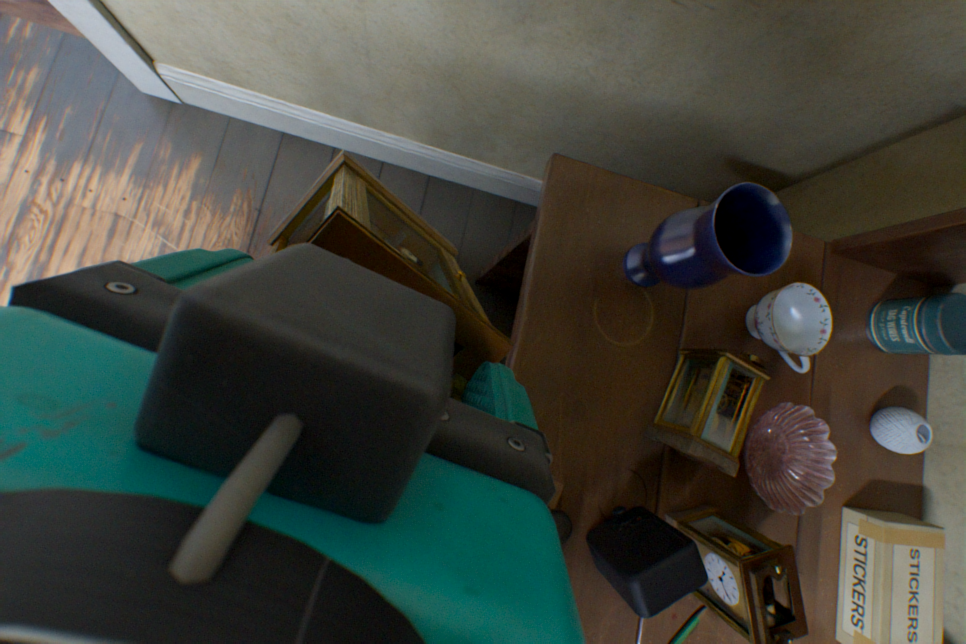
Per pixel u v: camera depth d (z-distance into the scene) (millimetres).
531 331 479
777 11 547
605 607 468
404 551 53
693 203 547
